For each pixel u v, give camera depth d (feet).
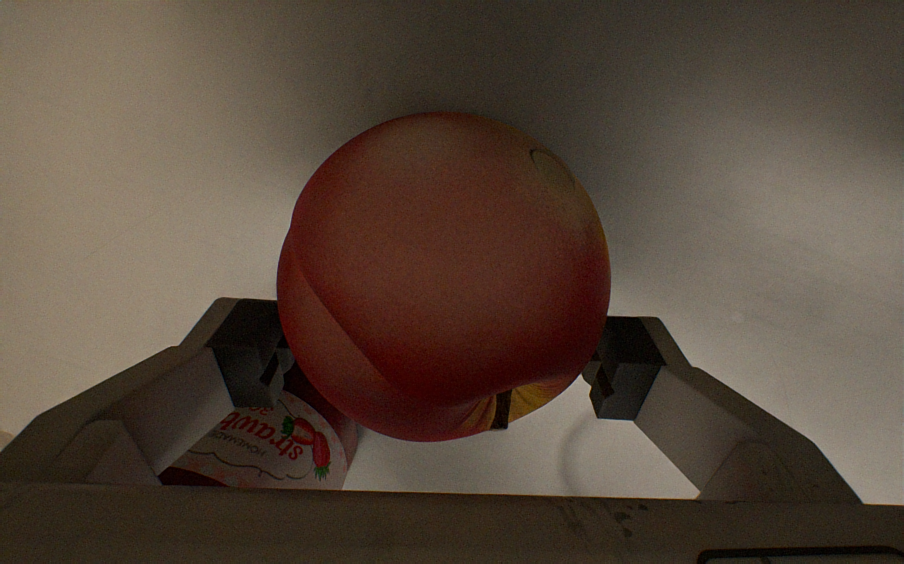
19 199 0.450
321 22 0.348
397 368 0.195
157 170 0.417
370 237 0.191
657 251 0.390
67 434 0.190
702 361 0.430
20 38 0.382
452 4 0.332
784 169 0.350
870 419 0.433
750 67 0.325
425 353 0.190
